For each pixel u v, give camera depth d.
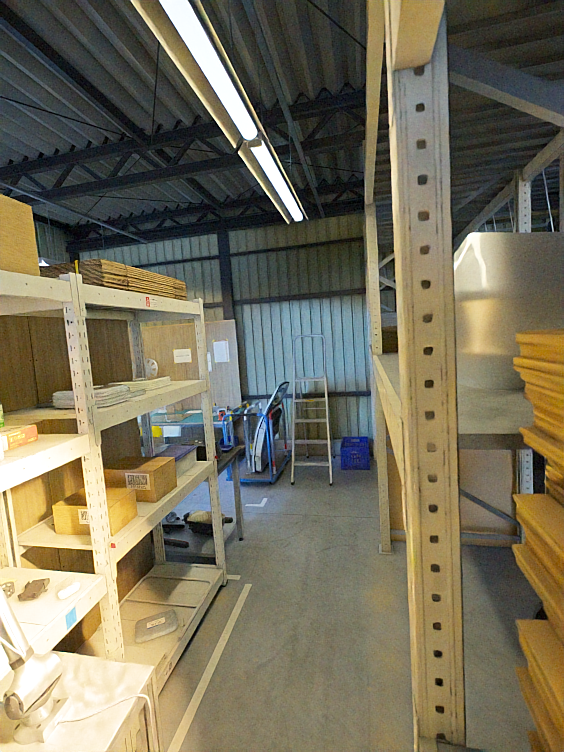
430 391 0.565
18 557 1.690
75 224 5.750
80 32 2.428
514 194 2.603
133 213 5.860
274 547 3.194
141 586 2.583
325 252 5.327
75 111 3.211
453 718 0.611
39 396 1.966
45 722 0.878
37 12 2.308
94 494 1.501
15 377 1.837
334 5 2.414
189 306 2.387
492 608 2.344
